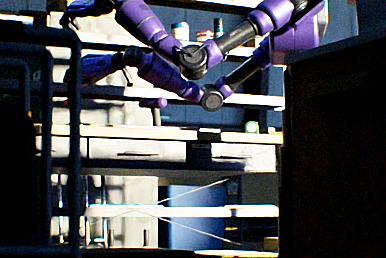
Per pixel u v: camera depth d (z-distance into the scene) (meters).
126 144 4.013
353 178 2.429
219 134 4.183
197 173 4.507
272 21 3.524
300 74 2.695
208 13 19.668
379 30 2.326
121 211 4.914
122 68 4.206
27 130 1.926
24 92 2.131
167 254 4.177
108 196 6.420
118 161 3.988
